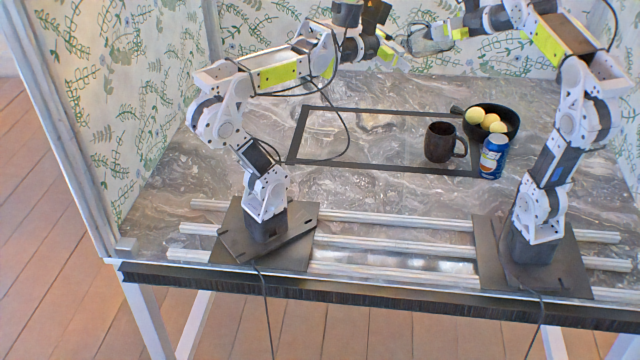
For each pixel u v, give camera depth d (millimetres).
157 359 1552
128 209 1365
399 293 1154
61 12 1032
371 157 1515
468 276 1155
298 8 1775
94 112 1173
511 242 1182
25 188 2742
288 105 1734
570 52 901
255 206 1206
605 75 908
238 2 1792
